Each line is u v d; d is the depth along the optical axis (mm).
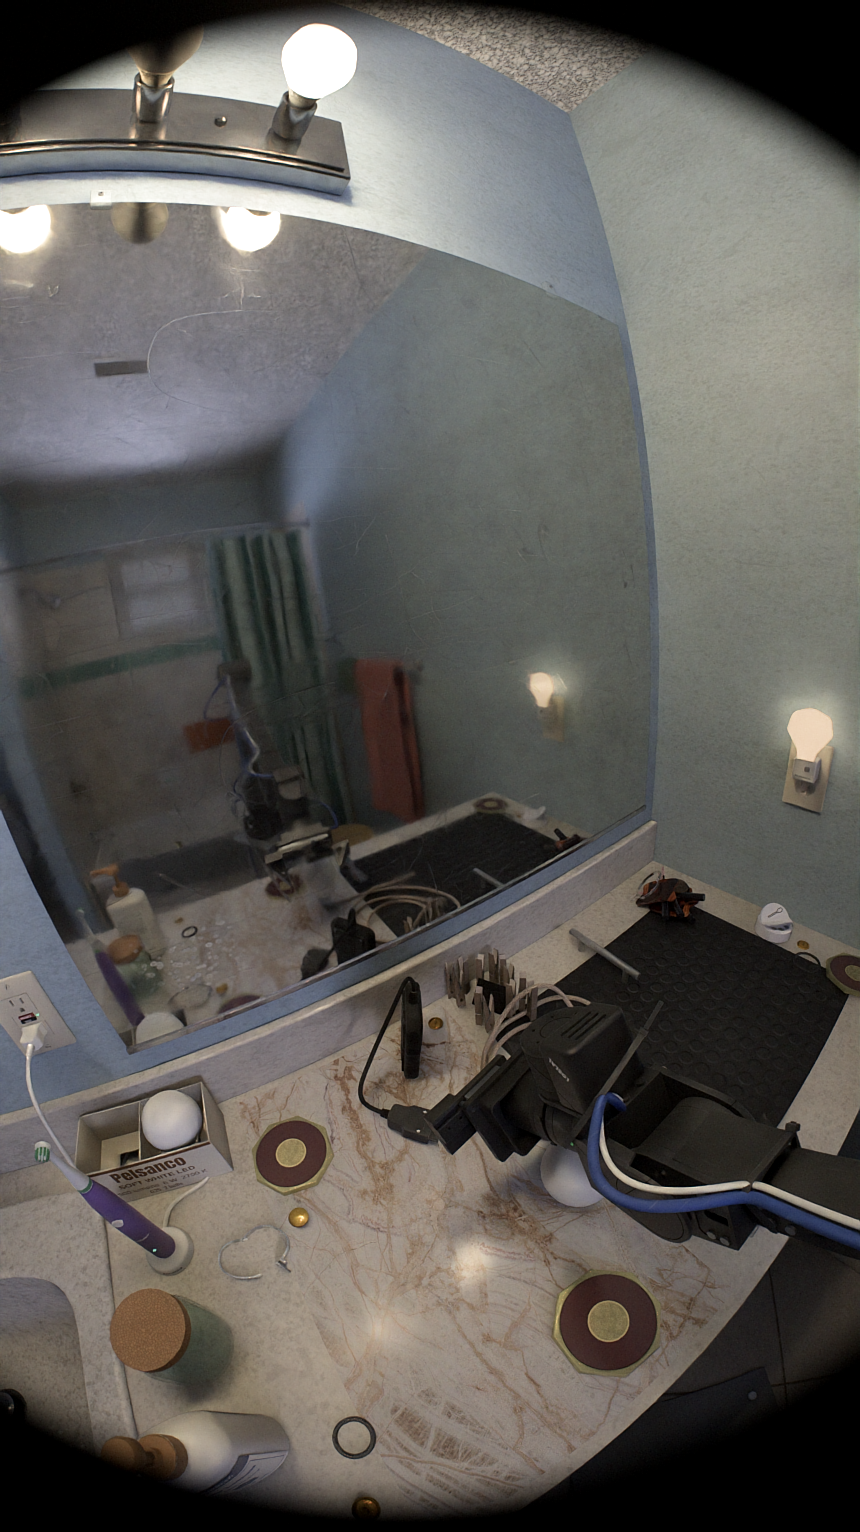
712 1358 412
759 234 330
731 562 605
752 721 651
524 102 362
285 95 201
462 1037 586
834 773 542
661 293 499
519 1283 278
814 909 601
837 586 472
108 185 222
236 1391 190
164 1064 472
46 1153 234
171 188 251
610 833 821
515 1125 306
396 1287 288
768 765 641
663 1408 347
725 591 630
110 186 223
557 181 439
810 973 525
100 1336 211
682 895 728
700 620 687
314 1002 569
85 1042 421
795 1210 101
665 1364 175
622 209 460
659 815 873
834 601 483
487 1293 273
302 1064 561
